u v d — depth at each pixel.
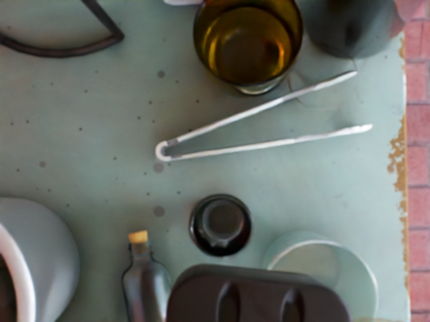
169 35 0.432
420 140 1.262
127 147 0.434
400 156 0.421
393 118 0.421
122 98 0.434
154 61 0.433
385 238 0.421
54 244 0.376
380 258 0.421
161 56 0.433
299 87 0.426
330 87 0.424
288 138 0.404
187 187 0.431
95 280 0.434
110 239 0.434
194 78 0.431
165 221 0.431
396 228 0.420
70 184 0.436
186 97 0.431
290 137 0.426
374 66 0.422
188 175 0.431
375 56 0.422
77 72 0.437
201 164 0.430
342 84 0.424
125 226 0.433
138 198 0.433
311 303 0.124
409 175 1.263
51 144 0.438
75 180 0.436
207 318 0.123
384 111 0.422
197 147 0.430
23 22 0.440
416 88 1.264
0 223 0.300
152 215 0.432
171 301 0.124
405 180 0.420
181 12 0.432
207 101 0.430
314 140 0.425
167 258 0.431
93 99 0.436
